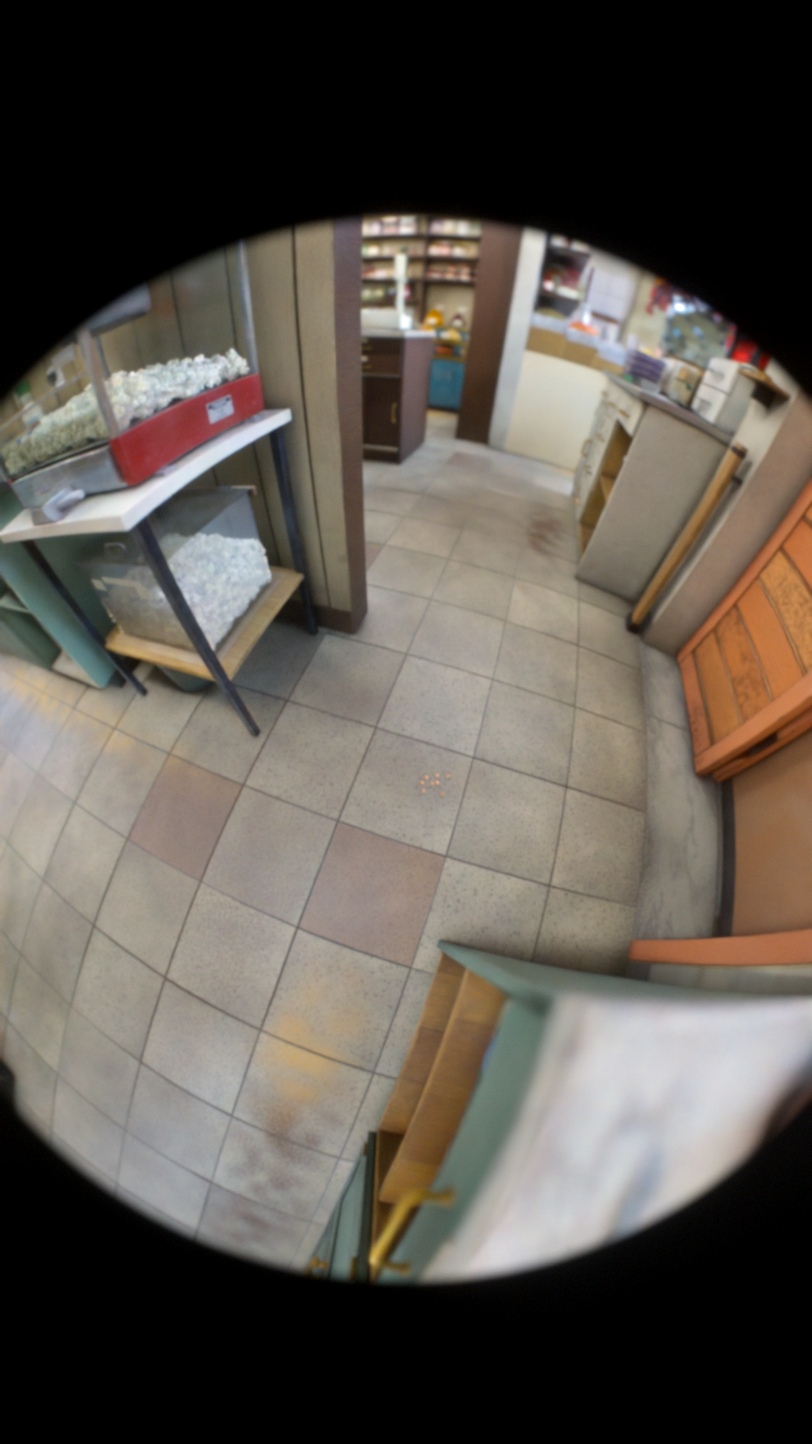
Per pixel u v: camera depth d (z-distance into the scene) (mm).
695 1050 102
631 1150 81
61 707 1059
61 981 652
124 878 828
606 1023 113
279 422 549
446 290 1761
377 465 1921
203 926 801
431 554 1467
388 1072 673
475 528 1594
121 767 974
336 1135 579
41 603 648
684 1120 84
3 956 628
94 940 733
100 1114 475
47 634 947
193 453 436
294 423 594
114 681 1065
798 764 682
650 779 1048
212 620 774
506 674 1191
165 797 945
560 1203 70
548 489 1922
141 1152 444
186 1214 351
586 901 879
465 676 1177
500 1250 57
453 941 830
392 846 930
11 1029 515
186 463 414
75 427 272
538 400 1745
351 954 805
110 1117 480
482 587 1384
